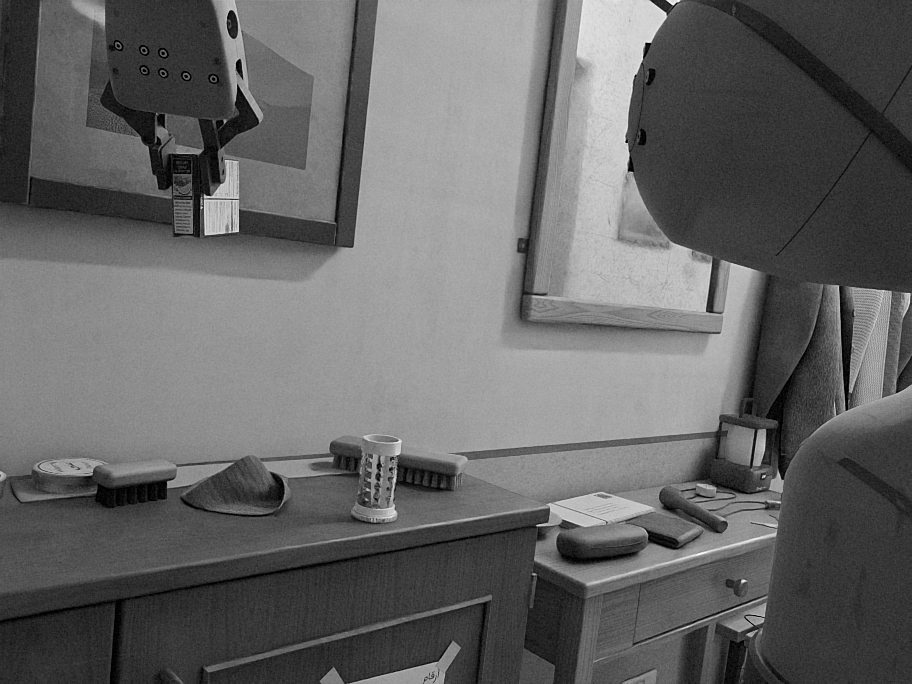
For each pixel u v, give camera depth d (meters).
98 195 0.832
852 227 0.240
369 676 0.804
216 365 0.972
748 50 0.231
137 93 0.634
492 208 1.237
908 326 2.123
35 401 0.843
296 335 1.039
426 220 1.155
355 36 1.009
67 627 0.601
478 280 1.238
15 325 0.821
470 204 1.207
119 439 0.906
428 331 1.185
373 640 0.801
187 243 0.928
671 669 1.776
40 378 0.843
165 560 0.652
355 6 1.011
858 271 0.258
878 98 0.223
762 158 0.236
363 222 1.084
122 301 0.888
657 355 1.581
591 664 1.081
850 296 1.767
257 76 0.937
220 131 0.662
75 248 0.849
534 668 1.455
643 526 1.267
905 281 0.261
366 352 1.116
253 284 0.990
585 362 1.436
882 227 0.239
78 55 0.809
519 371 1.326
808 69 0.225
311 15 0.972
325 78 0.996
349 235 1.040
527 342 1.329
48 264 0.834
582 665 1.068
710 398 1.734
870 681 0.249
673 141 0.251
